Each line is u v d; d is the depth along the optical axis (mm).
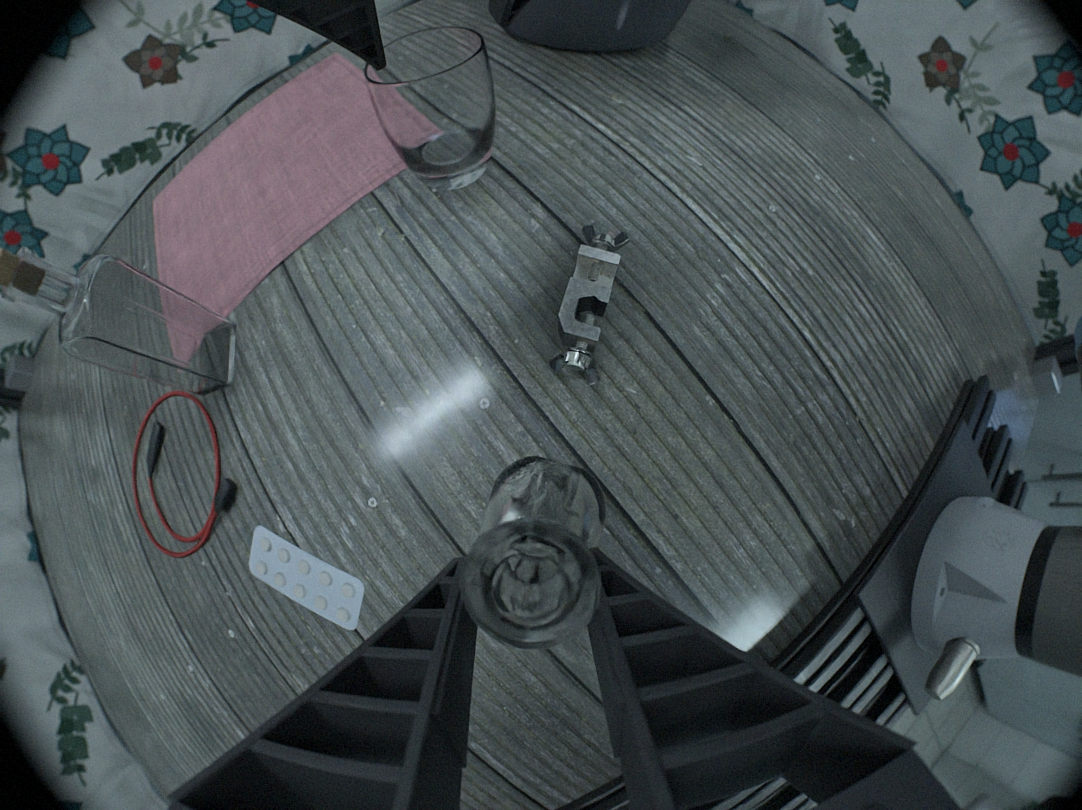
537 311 234
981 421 208
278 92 268
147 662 176
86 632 169
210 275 231
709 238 247
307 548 207
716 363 233
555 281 237
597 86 270
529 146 255
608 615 69
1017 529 123
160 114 198
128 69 128
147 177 244
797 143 272
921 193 279
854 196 266
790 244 251
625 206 248
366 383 224
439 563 210
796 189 261
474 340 230
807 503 223
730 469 224
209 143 259
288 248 236
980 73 148
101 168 178
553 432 224
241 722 179
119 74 124
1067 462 357
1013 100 139
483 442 222
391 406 223
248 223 239
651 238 245
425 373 226
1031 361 258
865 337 243
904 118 277
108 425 208
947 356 247
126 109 158
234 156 252
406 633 70
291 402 220
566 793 187
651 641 61
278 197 243
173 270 232
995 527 138
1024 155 165
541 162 252
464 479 218
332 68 274
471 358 228
